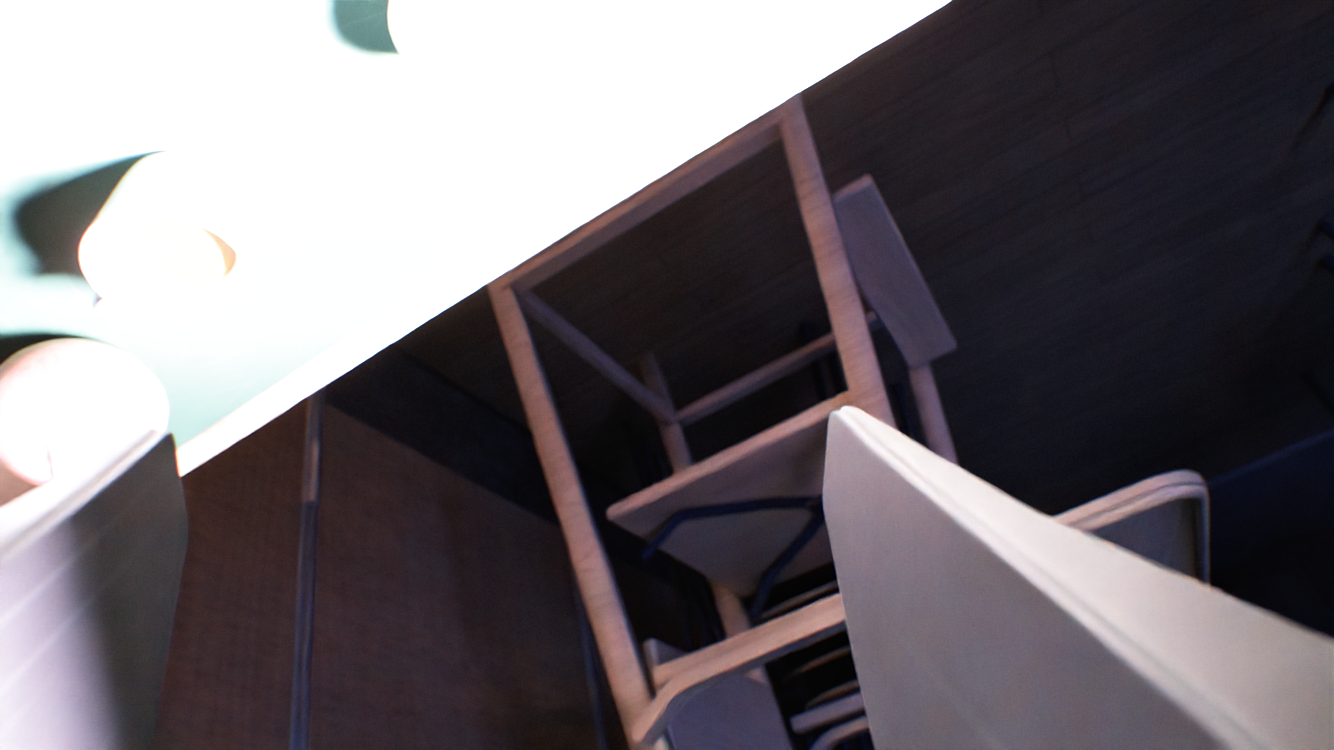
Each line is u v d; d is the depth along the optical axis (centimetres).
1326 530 353.0
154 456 7.7
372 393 133.7
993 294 171.9
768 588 118.9
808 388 185.4
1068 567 5.7
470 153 38.2
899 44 120.1
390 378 139.7
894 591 7.7
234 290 35.9
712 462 93.4
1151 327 194.5
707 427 189.6
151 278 35.4
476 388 162.4
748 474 95.5
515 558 148.1
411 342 148.6
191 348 44.0
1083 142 142.7
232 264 35.8
